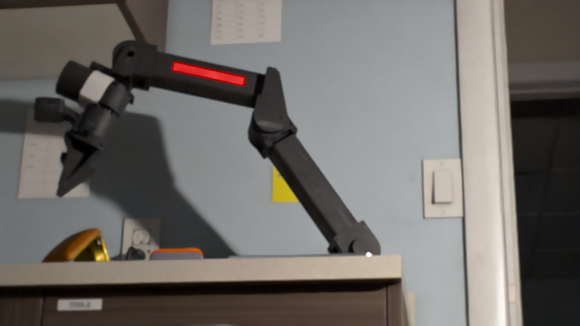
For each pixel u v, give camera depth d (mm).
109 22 2072
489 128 2114
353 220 1850
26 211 2187
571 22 3648
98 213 2166
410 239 2063
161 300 1523
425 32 2219
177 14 2310
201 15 2301
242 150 2175
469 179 2079
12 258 2154
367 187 2113
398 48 2214
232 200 2139
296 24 2264
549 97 3679
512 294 2001
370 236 1838
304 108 2192
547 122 4804
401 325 1467
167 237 2128
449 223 2065
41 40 2141
